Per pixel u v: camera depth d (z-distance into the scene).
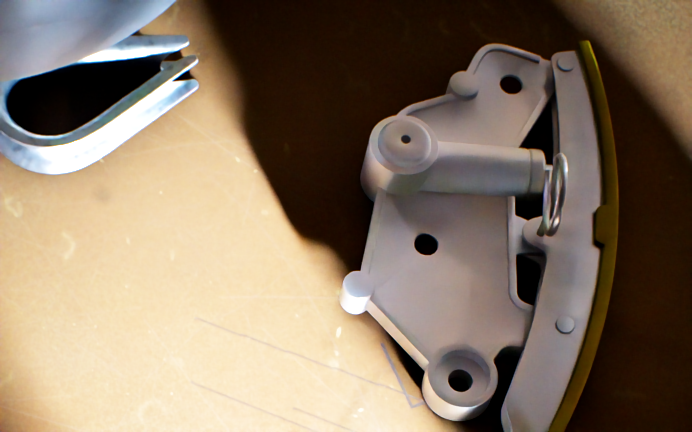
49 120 0.446
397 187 0.429
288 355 0.423
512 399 0.410
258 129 0.448
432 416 0.419
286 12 0.462
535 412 0.409
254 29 0.460
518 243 0.429
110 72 0.448
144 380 0.419
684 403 0.423
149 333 0.424
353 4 0.464
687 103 0.457
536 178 0.432
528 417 0.409
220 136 0.447
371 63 0.457
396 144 0.424
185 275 0.431
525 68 0.450
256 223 0.437
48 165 0.440
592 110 0.444
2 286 0.427
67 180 0.440
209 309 0.427
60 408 0.415
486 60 0.450
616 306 0.433
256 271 0.432
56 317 0.424
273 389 0.420
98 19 0.307
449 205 0.432
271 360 0.423
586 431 0.419
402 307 0.420
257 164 0.444
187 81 0.451
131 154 0.443
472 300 0.423
